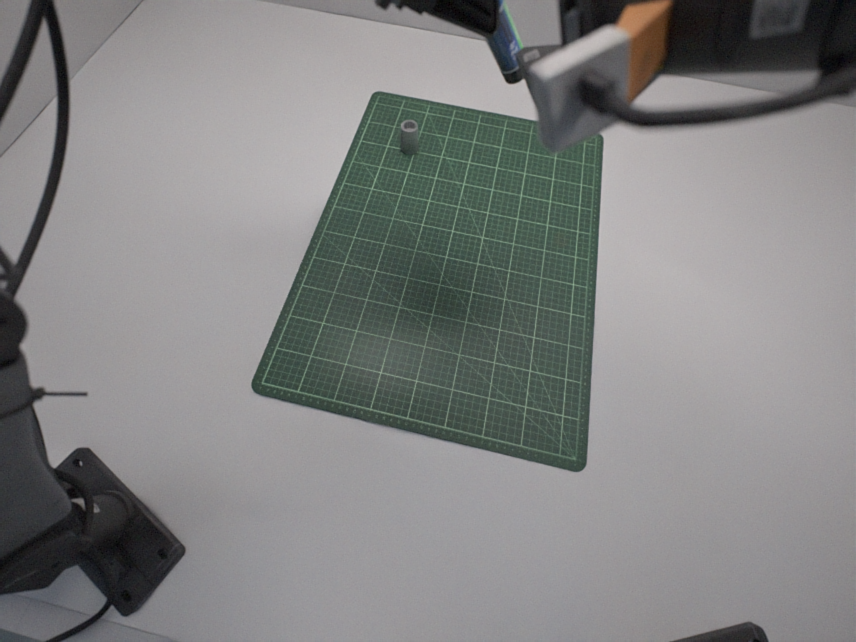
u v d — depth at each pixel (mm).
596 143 642
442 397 464
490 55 729
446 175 603
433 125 646
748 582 400
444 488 426
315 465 431
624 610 386
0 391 194
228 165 600
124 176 585
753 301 534
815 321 524
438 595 386
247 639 367
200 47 711
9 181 574
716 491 434
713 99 700
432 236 556
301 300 509
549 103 150
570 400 467
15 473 231
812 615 390
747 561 407
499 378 475
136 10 749
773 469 445
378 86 684
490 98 681
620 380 482
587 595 390
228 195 577
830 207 606
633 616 385
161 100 653
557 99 149
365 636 371
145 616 372
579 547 407
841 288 547
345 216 566
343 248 543
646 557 406
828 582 402
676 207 596
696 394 478
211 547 396
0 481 225
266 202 574
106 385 459
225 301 508
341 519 411
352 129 640
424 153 620
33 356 470
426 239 554
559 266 543
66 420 442
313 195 582
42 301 499
